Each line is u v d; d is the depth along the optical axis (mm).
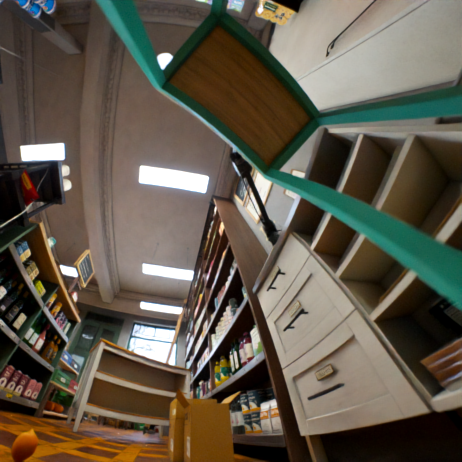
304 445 315
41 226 926
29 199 755
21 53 1491
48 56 1768
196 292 3411
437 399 95
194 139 3205
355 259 371
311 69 451
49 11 366
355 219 162
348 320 332
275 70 288
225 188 3503
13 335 679
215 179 3709
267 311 766
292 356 510
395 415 139
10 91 1710
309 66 458
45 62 1826
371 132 276
